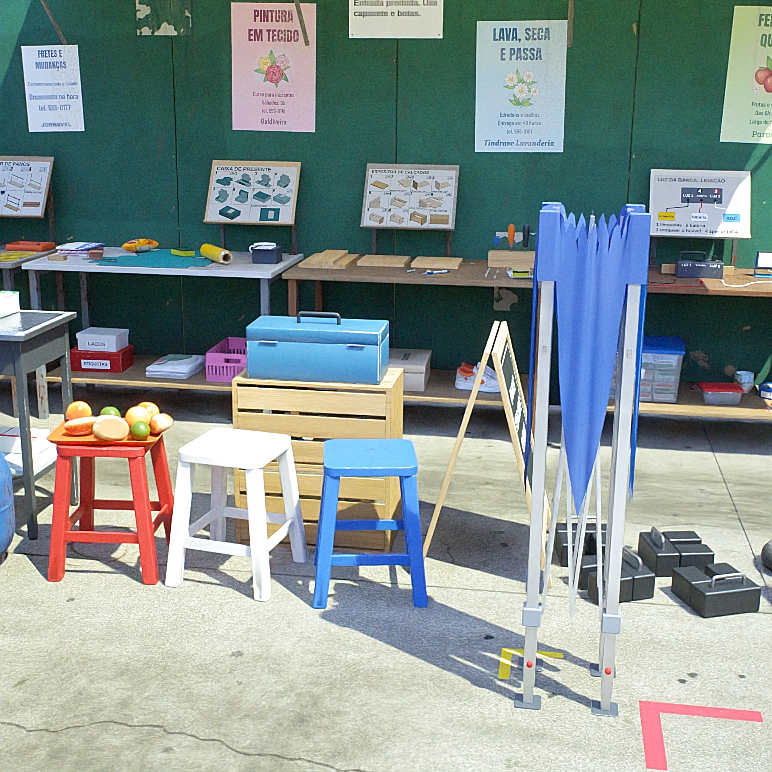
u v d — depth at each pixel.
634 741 2.754
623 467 2.710
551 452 4.967
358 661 3.127
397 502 3.982
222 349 5.555
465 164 5.381
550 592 3.572
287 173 5.449
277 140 5.499
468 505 4.318
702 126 5.162
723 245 5.281
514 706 2.903
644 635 3.295
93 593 3.530
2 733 2.759
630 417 2.677
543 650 3.200
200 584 3.603
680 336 5.420
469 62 5.259
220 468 3.745
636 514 4.244
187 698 2.927
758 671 3.096
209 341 5.821
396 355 5.351
